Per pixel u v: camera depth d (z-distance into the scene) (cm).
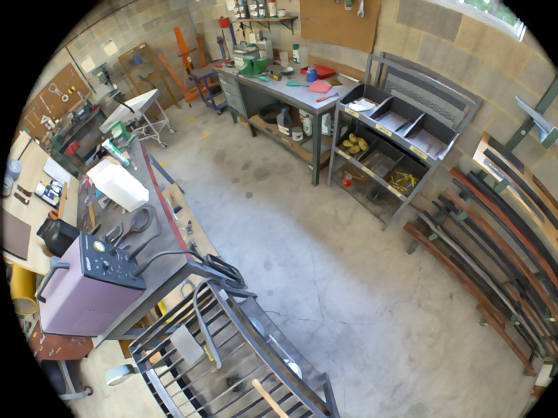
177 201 163.8
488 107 67.8
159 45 209.3
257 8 113.1
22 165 37.4
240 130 240.7
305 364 102.3
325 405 62.1
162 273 63.8
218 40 206.1
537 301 78.6
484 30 40.1
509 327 105.8
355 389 106.0
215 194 191.4
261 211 178.4
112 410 82.0
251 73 139.1
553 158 47.1
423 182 95.5
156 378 51.7
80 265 34.9
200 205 186.2
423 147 90.9
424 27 63.3
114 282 44.8
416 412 89.8
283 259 156.1
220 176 202.8
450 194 91.5
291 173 197.9
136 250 59.9
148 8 141.7
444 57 68.8
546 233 45.1
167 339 61.0
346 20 89.9
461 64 64.2
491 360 96.3
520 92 46.6
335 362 117.0
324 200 180.3
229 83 174.5
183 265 65.2
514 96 50.9
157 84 262.1
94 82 167.2
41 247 43.2
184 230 148.8
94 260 40.6
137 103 200.6
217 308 88.1
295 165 203.0
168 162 224.1
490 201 86.5
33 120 101.5
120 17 120.3
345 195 181.8
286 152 213.4
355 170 176.5
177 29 176.0
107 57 156.2
